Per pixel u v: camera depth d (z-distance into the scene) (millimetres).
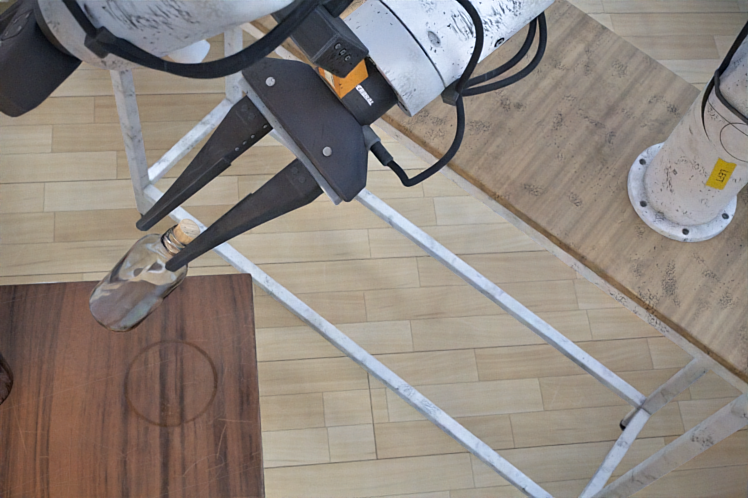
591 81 1212
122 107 1666
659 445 1957
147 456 961
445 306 2029
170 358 1005
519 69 1207
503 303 1903
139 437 968
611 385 1861
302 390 1919
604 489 1573
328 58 558
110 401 979
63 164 2062
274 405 1900
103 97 2141
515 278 2075
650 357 2035
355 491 1849
